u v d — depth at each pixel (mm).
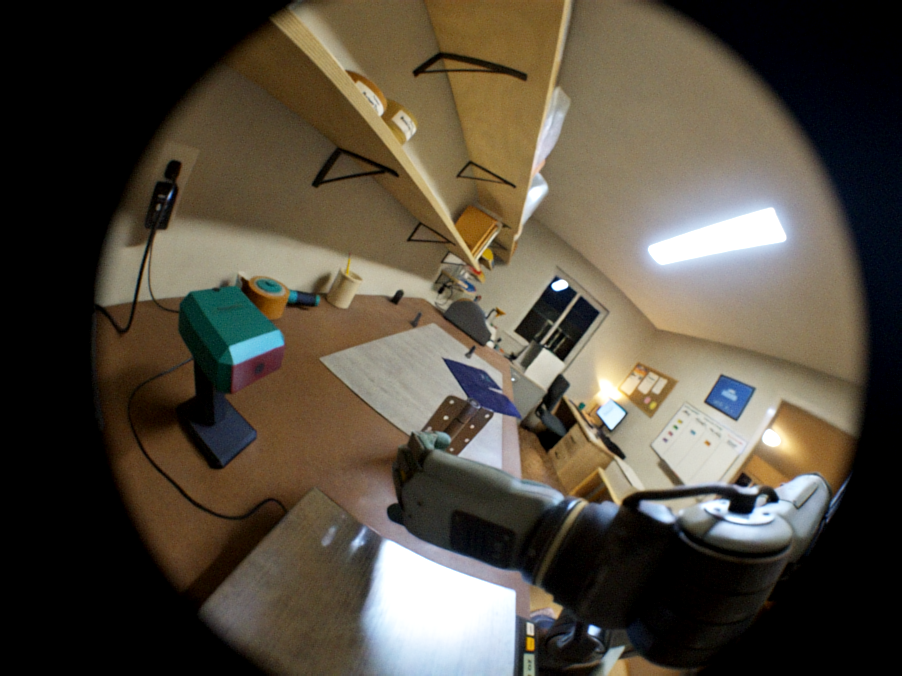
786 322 587
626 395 2667
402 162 265
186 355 139
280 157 217
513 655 81
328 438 258
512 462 511
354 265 685
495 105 388
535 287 2899
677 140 525
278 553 80
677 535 52
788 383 636
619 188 1193
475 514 108
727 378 1300
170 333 123
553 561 73
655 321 2662
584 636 59
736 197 486
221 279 253
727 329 1323
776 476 1339
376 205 571
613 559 57
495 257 2876
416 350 721
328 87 95
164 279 119
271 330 126
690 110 325
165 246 98
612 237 1852
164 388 89
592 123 809
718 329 1460
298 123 191
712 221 753
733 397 1152
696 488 60
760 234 463
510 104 362
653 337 2793
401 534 208
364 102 133
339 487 210
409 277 1171
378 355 537
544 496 106
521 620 134
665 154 660
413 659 57
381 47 153
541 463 1588
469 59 242
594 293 2828
